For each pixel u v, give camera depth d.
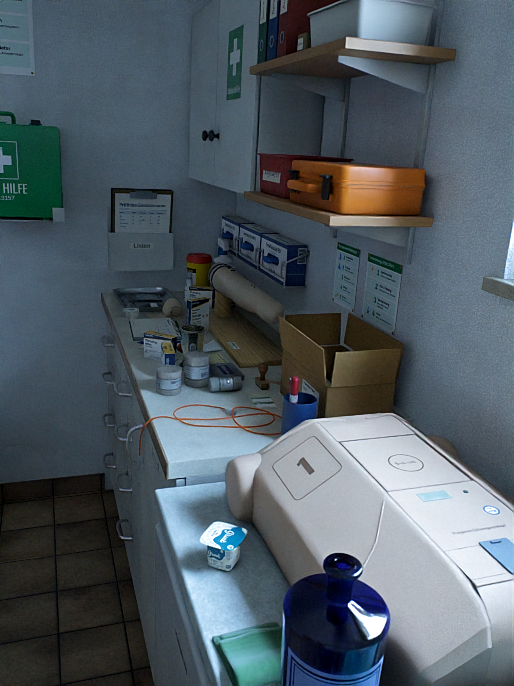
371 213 1.243
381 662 0.637
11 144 2.141
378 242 1.504
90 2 2.222
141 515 1.789
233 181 1.899
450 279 1.243
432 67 1.252
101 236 2.476
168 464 1.237
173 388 1.548
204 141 2.212
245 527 1.108
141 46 2.315
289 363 1.537
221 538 0.988
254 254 2.172
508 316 1.091
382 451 1.002
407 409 1.415
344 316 1.694
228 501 1.124
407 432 1.074
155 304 2.384
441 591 0.715
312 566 0.844
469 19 1.154
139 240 2.459
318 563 0.837
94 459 2.752
